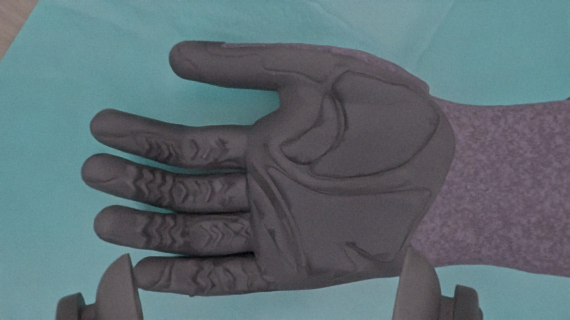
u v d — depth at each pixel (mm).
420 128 186
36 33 243
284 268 215
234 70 211
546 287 251
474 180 183
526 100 249
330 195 199
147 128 214
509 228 181
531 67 249
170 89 245
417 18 247
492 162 181
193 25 245
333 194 199
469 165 184
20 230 244
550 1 249
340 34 246
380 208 191
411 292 123
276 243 211
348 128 195
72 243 245
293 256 211
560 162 174
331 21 245
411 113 188
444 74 247
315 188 202
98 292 130
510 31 248
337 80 196
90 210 245
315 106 206
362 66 195
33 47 243
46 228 244
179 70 212
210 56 209
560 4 249
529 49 249
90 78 244
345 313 248
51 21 243
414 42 247
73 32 243
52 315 245
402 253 194
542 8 249
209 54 209
